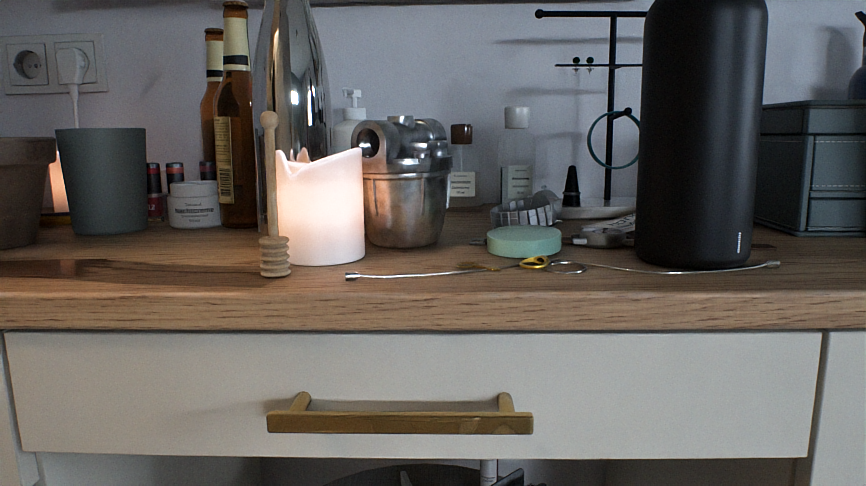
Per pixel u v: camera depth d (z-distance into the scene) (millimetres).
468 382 367
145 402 376
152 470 564
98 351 371
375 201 474
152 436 381
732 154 377
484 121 794
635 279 378
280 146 489
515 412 337
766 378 361
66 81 772
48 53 787
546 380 365
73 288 370
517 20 769
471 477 662
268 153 382
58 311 362
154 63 793
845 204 512
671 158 389
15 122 813
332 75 789
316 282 380
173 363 371
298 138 490
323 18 776
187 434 379
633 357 361
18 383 377
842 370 358
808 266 408
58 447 384
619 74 777
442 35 775
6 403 380
